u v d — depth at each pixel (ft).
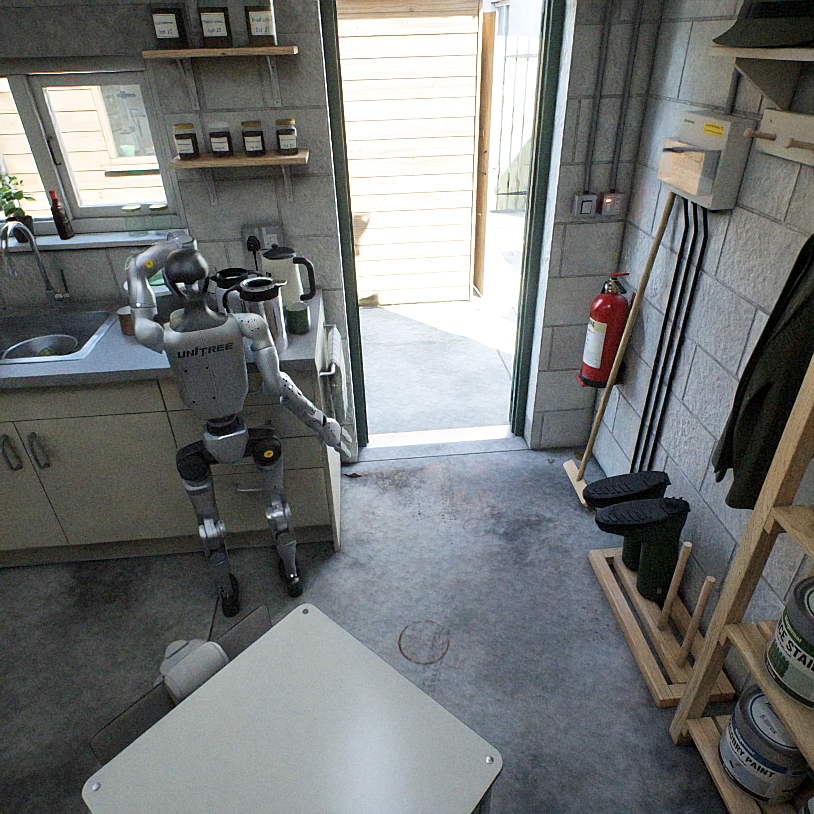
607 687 6.160
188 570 7.669
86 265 7.484
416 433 10.142
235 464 6.816
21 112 6.848
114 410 6.458
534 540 7.964
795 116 4.598
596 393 9.227
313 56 6.499
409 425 10.394
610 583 7.130
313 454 7.007
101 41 6.259
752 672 4.362
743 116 5.317
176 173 7.016
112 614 7.108
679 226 6.505
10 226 6.566
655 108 6.847
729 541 5.971
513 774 5.462
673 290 6.668
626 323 7.740
